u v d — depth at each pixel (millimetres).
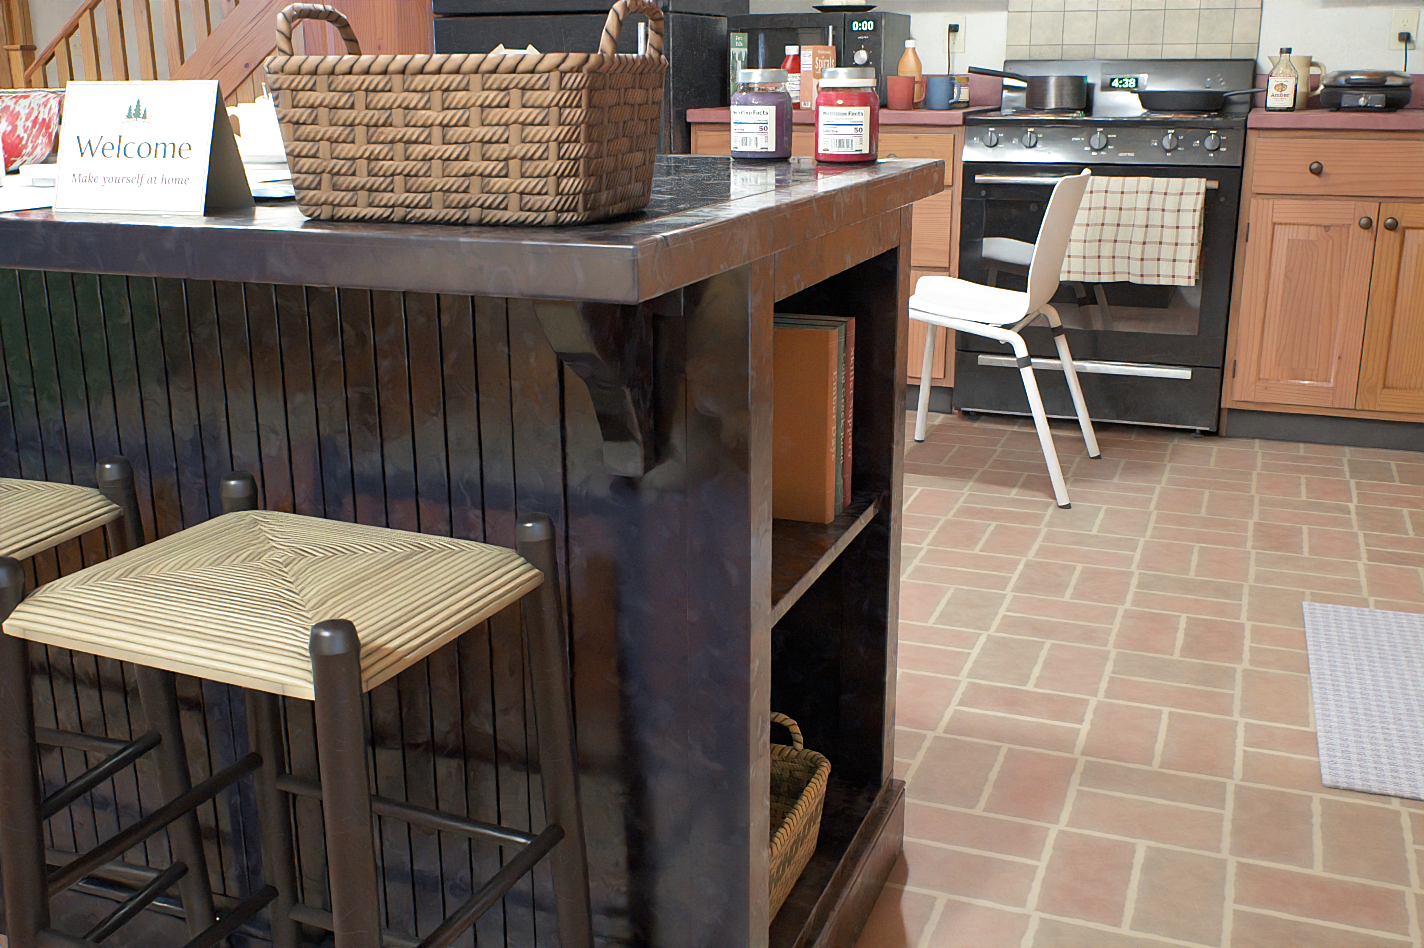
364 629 1056
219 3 8587
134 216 1086
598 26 4252
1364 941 1744
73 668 1622
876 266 1685
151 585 1126
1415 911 1805
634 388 1215
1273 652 2607
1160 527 3318
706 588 1289
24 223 1080
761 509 1282
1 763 1152
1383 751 2215
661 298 1231
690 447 1258
